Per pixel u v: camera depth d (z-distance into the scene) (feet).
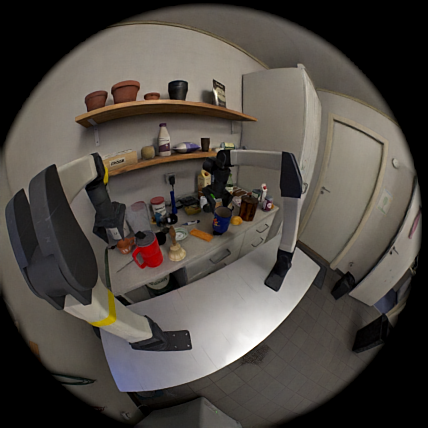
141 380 0.407
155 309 1.147
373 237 1.869
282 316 1.020
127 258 1.677
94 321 0.277
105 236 1.093
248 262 1.720
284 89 1.411
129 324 0.453
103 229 1.075
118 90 0.824
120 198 2.249
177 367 0.628
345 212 3.285
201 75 1.580
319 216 4.607
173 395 0.967
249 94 2.178
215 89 1.659
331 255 4.284
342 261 3.532
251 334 0.917
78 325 1.317
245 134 3.015
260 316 1.075
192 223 2.382
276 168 0.990
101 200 0.834
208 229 2.283
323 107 2.071
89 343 1.206
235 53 1.260
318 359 1.110
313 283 3.773
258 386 1.122
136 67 0.846
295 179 0.867
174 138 2.283
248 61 1.557
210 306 1.223
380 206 1.386
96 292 0.304
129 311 0.553
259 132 2.638
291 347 1.987
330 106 1.756
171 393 1.024
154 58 0.848
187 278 2.111
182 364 0.663
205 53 1.119
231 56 1.333
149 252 1.395
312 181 4.252
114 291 1.209
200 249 1.899
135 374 0.450
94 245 2.245
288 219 1.128
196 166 2.972
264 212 2.787
